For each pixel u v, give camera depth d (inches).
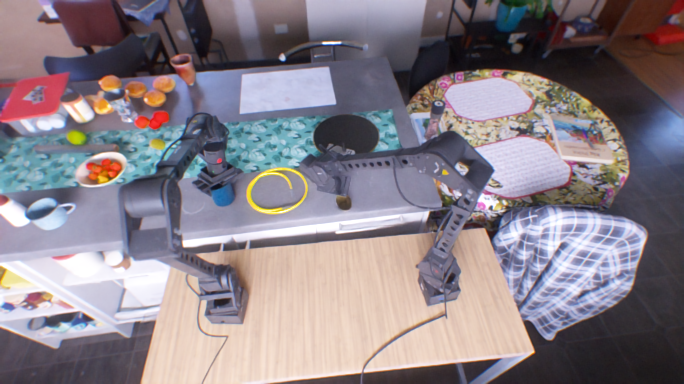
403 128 56.62
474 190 26.25
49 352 70.02
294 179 50.11
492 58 126.76
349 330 40.25
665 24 140.52
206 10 119.40
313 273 44.69
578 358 68.17
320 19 109.03
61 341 71.28
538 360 67.99
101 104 57.90
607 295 54.18
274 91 63.15
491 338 39.56
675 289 76.62
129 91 60.65
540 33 129.61
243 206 47.21
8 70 126.45
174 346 39.42
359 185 49.28
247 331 40.32
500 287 43.27
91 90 63.85
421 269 39.12
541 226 47.12
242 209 46.91
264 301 42.49
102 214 46.66
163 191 24.32
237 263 45.70
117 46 83.03
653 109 114.17
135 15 96.33
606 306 58.23
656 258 81.23
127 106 56.34
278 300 42.55
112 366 68.23
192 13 102.92
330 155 38.73
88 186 47.43
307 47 71.61
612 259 49.64
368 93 62.53
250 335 40.04
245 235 48.56
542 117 67.05
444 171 26.87
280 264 45.53
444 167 26.61
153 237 24.57
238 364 38.17
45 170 51.66
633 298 75.44
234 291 37.84
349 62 68.82
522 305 58.33
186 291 43.41
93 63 79.59
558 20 121.39
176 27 122.38
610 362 67.71
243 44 130.12
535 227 47.57
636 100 117.17
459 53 129.09
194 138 33.76
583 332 71.16
